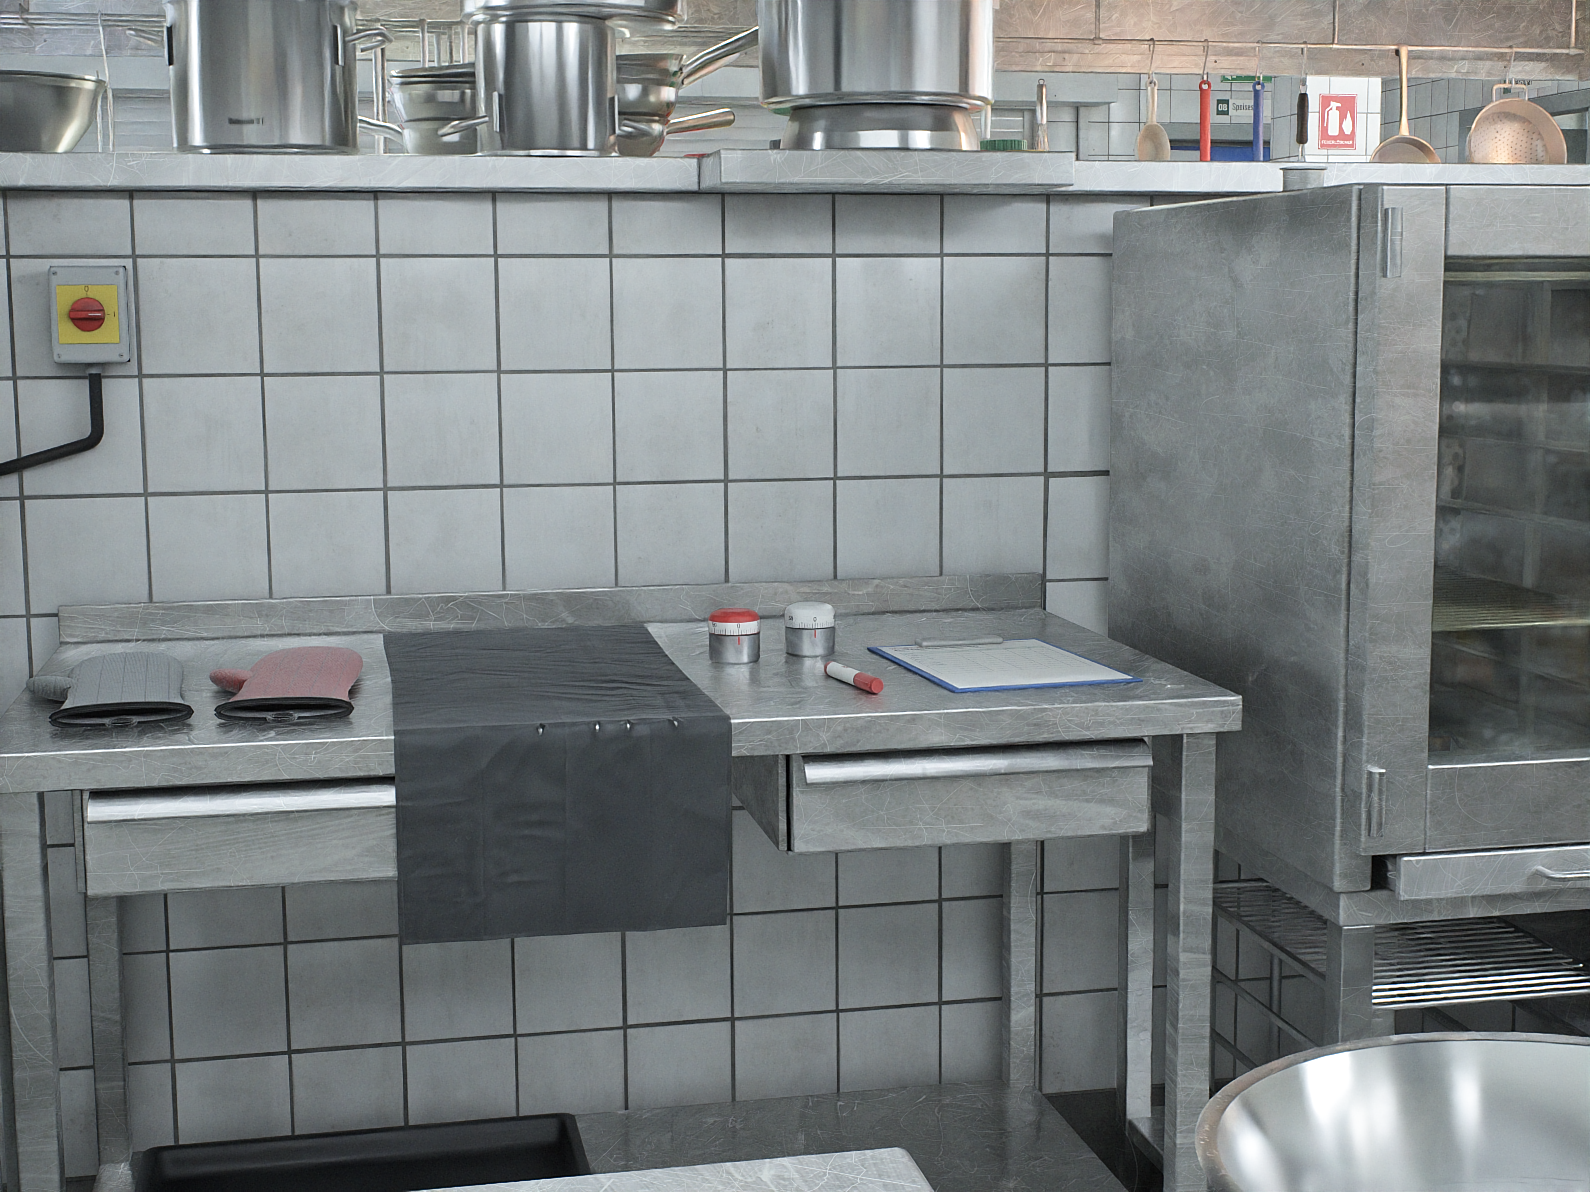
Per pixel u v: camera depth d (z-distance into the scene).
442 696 2.395
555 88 2.794
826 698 2.373
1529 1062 0.875
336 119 2.796
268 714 2.284
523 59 2.788
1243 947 3.222
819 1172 0.826
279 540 2.850
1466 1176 0.870
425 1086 2.988
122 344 2.716
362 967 2.947
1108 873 3.161
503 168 2.798
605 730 2.226
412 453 2.871
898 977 3.114
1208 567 2.667
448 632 2.858
